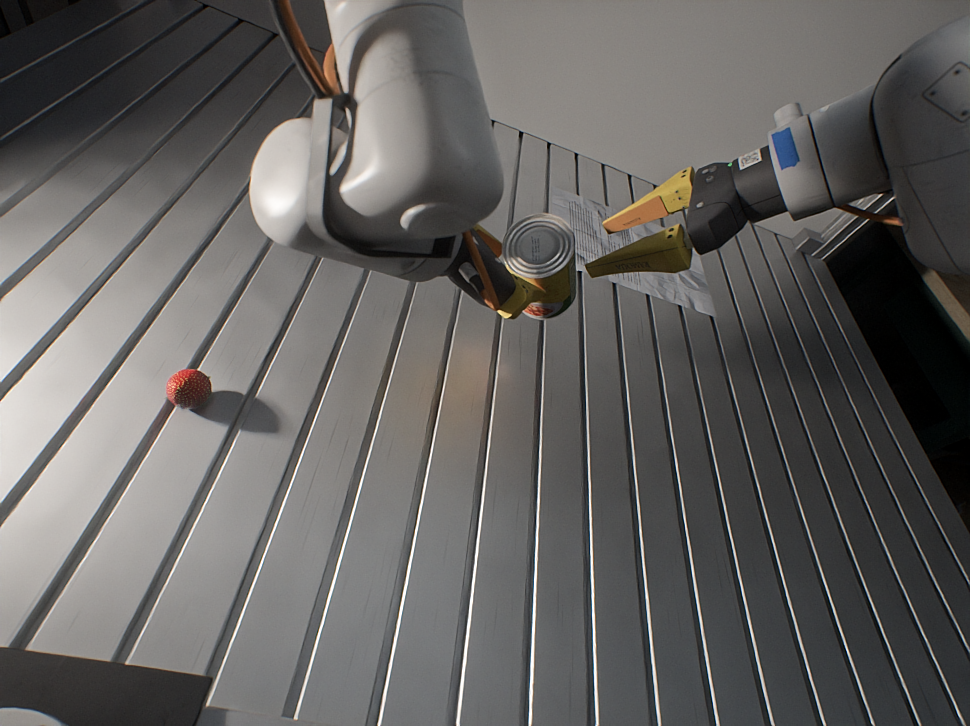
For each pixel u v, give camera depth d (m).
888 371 2.055
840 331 0.940
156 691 0.314
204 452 0.442
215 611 0.377
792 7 0.795
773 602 0.540
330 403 0.510
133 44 0.752
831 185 0.371
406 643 0.406
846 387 0.830
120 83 0.692
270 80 0.814
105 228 0.546
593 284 0.771
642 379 0.681
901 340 1.918
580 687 0.428
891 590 0.604
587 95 0.926
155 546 0.389
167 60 0.756
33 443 0.404
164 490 0.414
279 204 0.279
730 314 0.847
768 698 0.476
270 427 0.475
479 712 0.394
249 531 0.417
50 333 0.462
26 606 0.346
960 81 0.264
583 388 0.646
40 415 0.418
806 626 0.536
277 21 0.238
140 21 0.792
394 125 0.235
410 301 0.644
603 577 0.494
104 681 0.310
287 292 0.574
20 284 0.478
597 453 0.582
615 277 0.800
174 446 0.437
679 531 0.555
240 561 0.402
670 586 0.512
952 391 1.300
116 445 0.422
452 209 0.247
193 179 0.642
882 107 0.298
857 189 0.369
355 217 0.264
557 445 0.571
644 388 0.672
